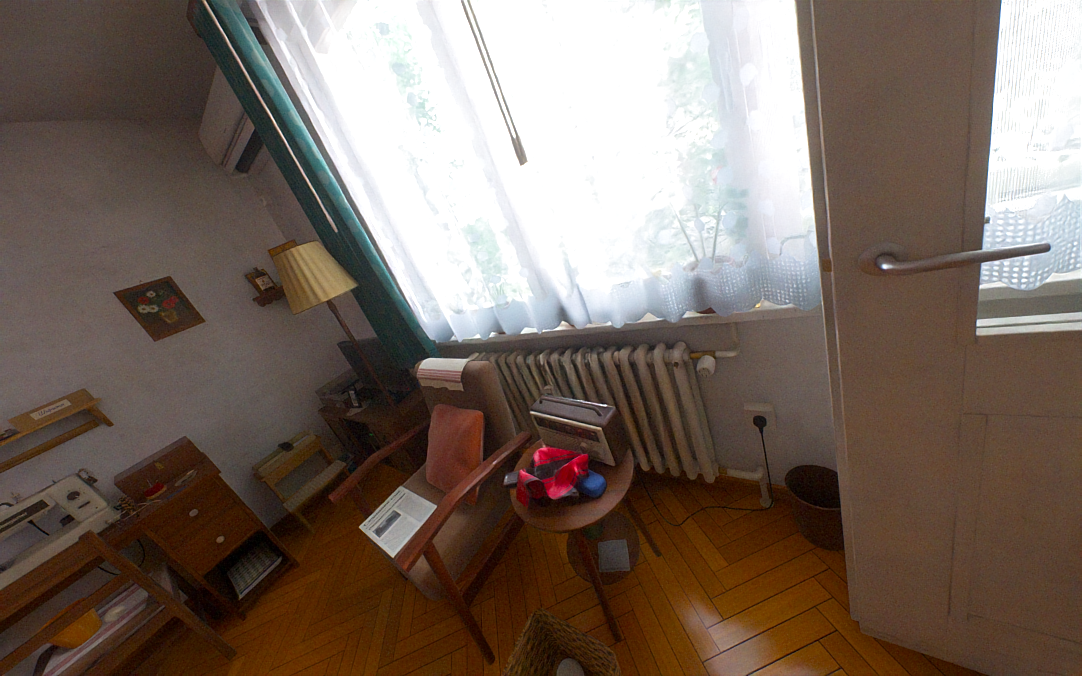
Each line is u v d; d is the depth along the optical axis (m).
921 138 0.426
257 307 2.274
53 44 1.340
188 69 1.737
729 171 0.735
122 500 1.456
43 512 1.415
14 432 1.541
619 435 0.961
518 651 0.946
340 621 1.476
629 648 1.023
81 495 1.475
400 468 2.061
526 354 1.495
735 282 0.813
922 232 0.466
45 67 1.417
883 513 0.685
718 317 0.936
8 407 1.535
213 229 2.137
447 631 1.269
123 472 1.718
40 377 1.606
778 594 1.004
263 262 2.322
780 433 1.132
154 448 1.863
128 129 1.896
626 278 0.985
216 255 2.136
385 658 1.266
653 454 1.303
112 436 1.755
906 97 0.417
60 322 1.664
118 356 1.795
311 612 1.576
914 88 0.410
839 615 0.918
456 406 1.416
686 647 0.977
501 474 1.312
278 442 2.296
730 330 1.019
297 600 1.670
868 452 0.642
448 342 1.733
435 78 0.961
